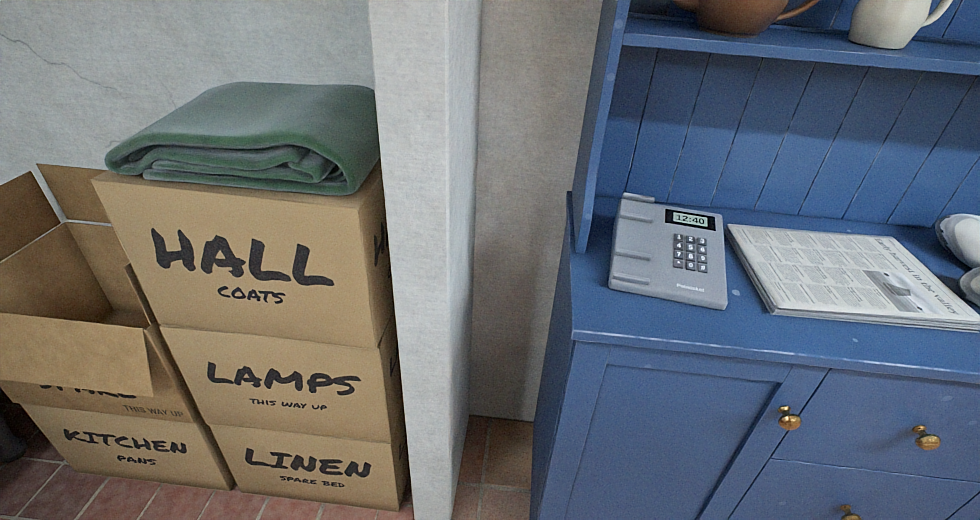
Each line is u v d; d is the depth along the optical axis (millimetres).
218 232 820
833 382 758
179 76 1019
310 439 1162
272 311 916
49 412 1197
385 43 603
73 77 1041
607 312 763
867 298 802
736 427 855
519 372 1460
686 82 916
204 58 992
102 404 1143
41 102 1082
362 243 805
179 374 1086
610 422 878
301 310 906
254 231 811
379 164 893
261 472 1271
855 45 737
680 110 947
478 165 1076
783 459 887
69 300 1291
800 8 734
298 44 959
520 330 1358
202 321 956
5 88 1070
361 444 1156
